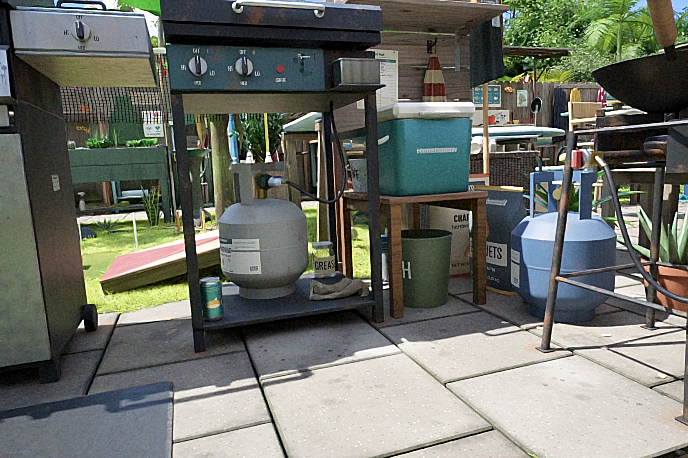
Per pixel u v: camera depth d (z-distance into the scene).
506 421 0.929
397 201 1.496
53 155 1.356
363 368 1.196
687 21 28.891
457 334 1.394
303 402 1.039
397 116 1.486
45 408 1.052
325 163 1.885
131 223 4.695
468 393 1.045
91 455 0.869
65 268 1.371
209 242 2.308
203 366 1.251
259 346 1.370
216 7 1.201
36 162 1.189
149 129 6.473
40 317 1.143
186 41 1.304
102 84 1.495
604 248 1.370
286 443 0.891
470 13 1.859
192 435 0.930
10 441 0.927
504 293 1.770
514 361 1.195
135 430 0.946
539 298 1.434
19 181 1.095
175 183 6.569
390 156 1.547
